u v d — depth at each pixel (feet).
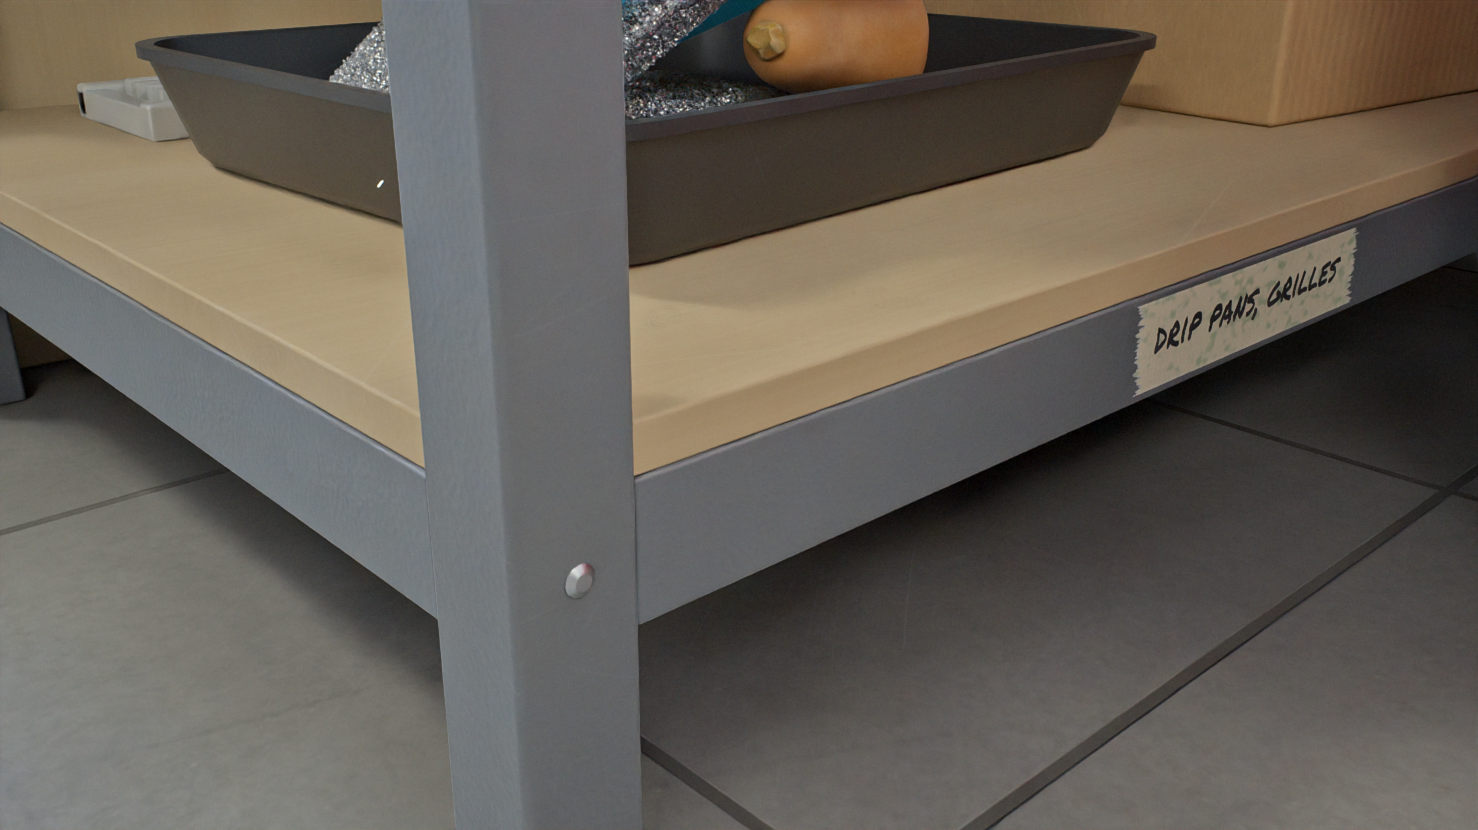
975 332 1.069
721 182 1.173
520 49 0.700
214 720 1.208
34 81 1.949
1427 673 1.297
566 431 0.795
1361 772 1.152
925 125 1.369
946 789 1.123
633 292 1.101
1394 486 1.695
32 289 1.414
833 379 0.963
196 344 1.099
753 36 1.488
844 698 1.245
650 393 0.885
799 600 1.413
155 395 1.209
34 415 1.878
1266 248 1.384
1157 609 1.403
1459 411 1.936
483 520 0.805
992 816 1.091
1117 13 1.990
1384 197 1.555
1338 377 2.064
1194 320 1.311
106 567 1.471
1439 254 1.718
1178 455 1.779
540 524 0.801
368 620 1.369
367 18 2.265
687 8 1.427
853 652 1.319
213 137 1.466
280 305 1.058
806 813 1.092
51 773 1.138
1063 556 1.511
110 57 2.009
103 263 1.232
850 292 1.106
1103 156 1.656
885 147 1.336
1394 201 1.578
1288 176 1.548
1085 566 1.489
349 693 1.248
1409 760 1.169
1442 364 2.122
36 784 1.125
